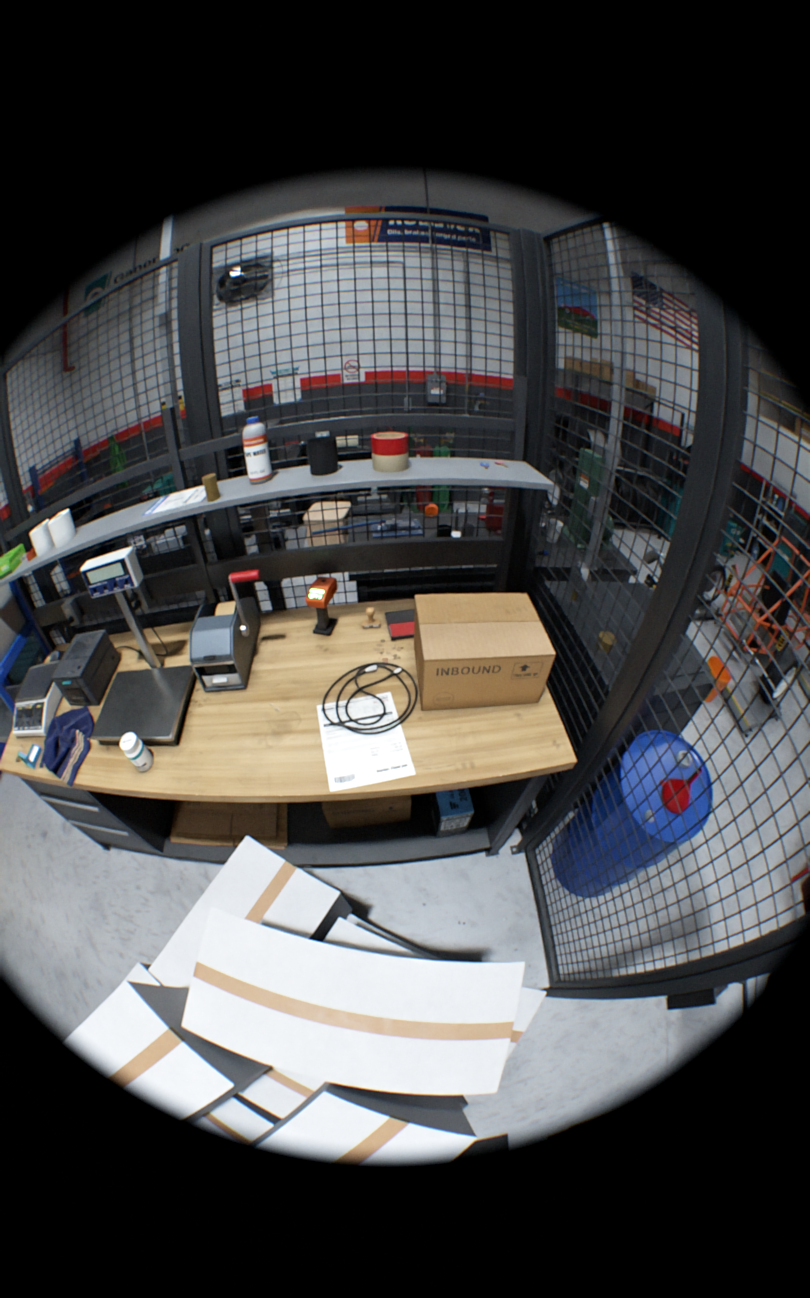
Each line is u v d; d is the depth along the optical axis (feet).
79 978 2.799
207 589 4.235
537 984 3.624
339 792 3.035
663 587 2.105
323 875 5.148
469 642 3.271
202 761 3.222
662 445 12.019
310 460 3.011
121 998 1.176
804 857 3.095
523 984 3.669
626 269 5.288
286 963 1.665
